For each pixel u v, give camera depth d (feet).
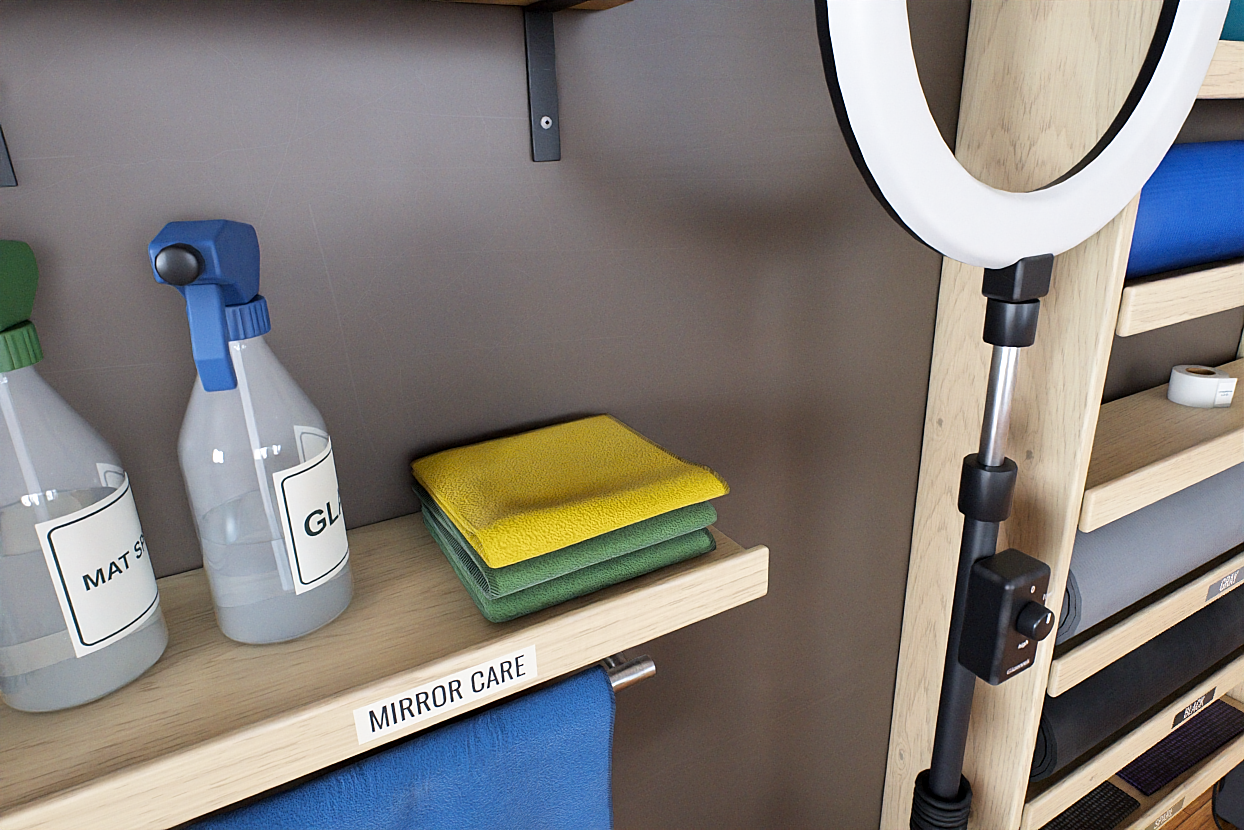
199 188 1.381
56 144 1.264
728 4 1.809
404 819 1.643
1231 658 3.392
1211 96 1.931
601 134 1.739
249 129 1.394
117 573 1.179
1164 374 3.390
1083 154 1.991
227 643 1.321
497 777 1.715
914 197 1.368
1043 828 3.256
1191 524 2.716
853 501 2.552
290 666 1.258
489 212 1.660
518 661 1.263
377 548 1.612
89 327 1.356
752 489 2.299
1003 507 1.764
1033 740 2.509
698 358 2.058
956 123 2.300
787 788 2.823
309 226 1.489
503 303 1.734
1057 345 2.149
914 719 2.926
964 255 1.503
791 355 2.226
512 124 1.632
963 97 2.260
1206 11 1.650
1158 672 2.907
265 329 1.233
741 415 2.193
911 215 1.402
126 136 1.307
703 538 1.524
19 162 1.247
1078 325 2.086
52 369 1.346
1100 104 1.932
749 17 1.847
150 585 1.258
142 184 1.337
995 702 2.572
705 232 1.956
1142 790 3.444
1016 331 1.629
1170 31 1.673
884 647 2.884
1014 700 2.503
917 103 1.303
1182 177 2.232
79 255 1.321
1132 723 3.045
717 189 1.938
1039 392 2.223
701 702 2.451
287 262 1.487
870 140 1.299
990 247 1.507
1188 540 2.689
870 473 2.556
